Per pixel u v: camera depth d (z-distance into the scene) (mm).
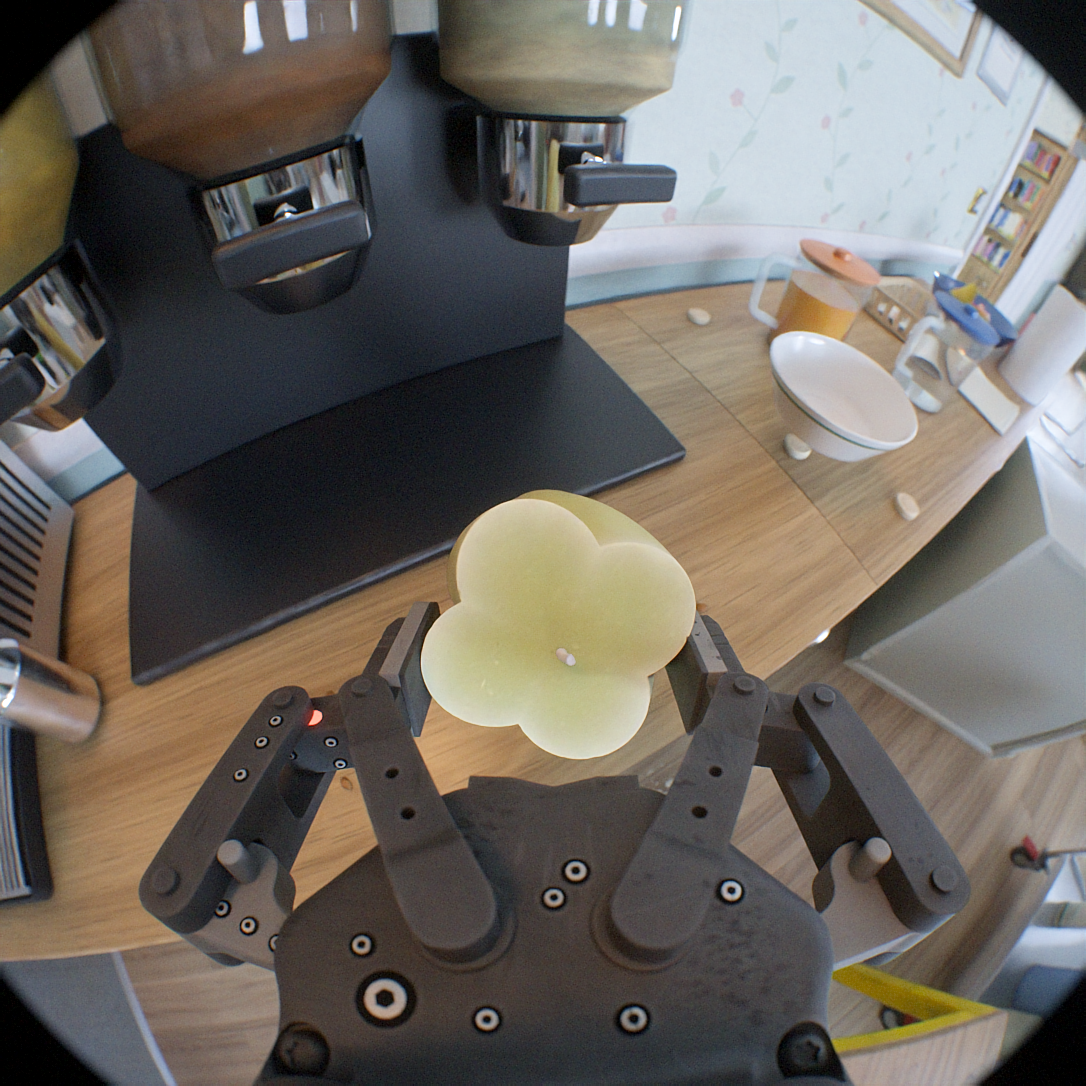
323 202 162
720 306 572
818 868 69
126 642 291
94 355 158
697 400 455
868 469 420
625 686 114
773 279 668
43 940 141
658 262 538
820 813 72
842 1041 221
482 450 384
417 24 210
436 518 346
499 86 154
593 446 390
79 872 185
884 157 484
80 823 206
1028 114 401
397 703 99
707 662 102
